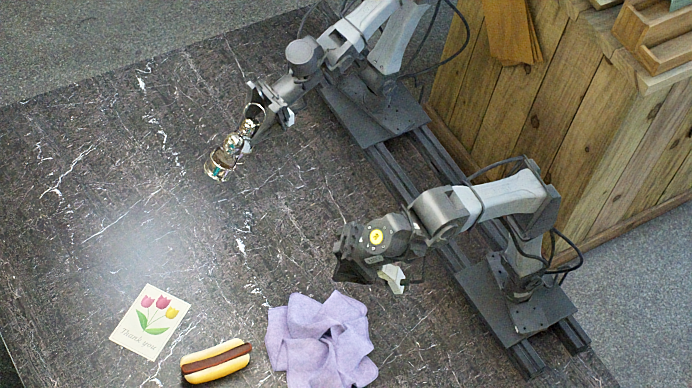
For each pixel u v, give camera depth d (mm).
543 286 2247
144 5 3795
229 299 2188
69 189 2296
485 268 2255
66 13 3726
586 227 3249
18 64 3565
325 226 2323
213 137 2427
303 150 2438
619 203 3240
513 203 1785
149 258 2221
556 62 2897
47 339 2085
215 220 2296
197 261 2231
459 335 2206
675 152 3154
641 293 3341
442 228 1696
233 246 2264
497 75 3169
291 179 2385
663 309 3316
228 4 3850
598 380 2185
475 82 3289
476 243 2347
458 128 3482
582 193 3000
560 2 2758
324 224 2326
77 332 2102
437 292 2260
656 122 2871
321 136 2468
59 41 3647
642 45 2598
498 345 2204
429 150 2432
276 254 2265
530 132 3129
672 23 2600
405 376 2136
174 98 2479
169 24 3757
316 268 2257
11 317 2103
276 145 2436
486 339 2209
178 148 2396
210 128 2441
